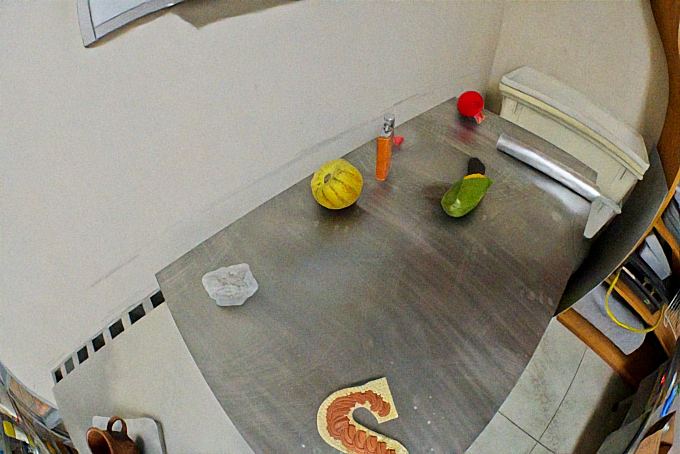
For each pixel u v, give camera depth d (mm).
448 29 771
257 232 504
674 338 423
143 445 304
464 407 290
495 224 487
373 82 701
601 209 817
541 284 394
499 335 349
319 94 606
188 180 502
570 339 1096
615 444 306
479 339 350
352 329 377
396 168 606
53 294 361
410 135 696
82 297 426
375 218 512
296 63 515
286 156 652
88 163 334
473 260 439
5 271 233
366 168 610
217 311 401
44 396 348
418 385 318
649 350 754
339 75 610
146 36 295
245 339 371
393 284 421
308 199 554
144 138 391
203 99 430
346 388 322
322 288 423
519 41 986
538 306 370
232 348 361
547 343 1113
